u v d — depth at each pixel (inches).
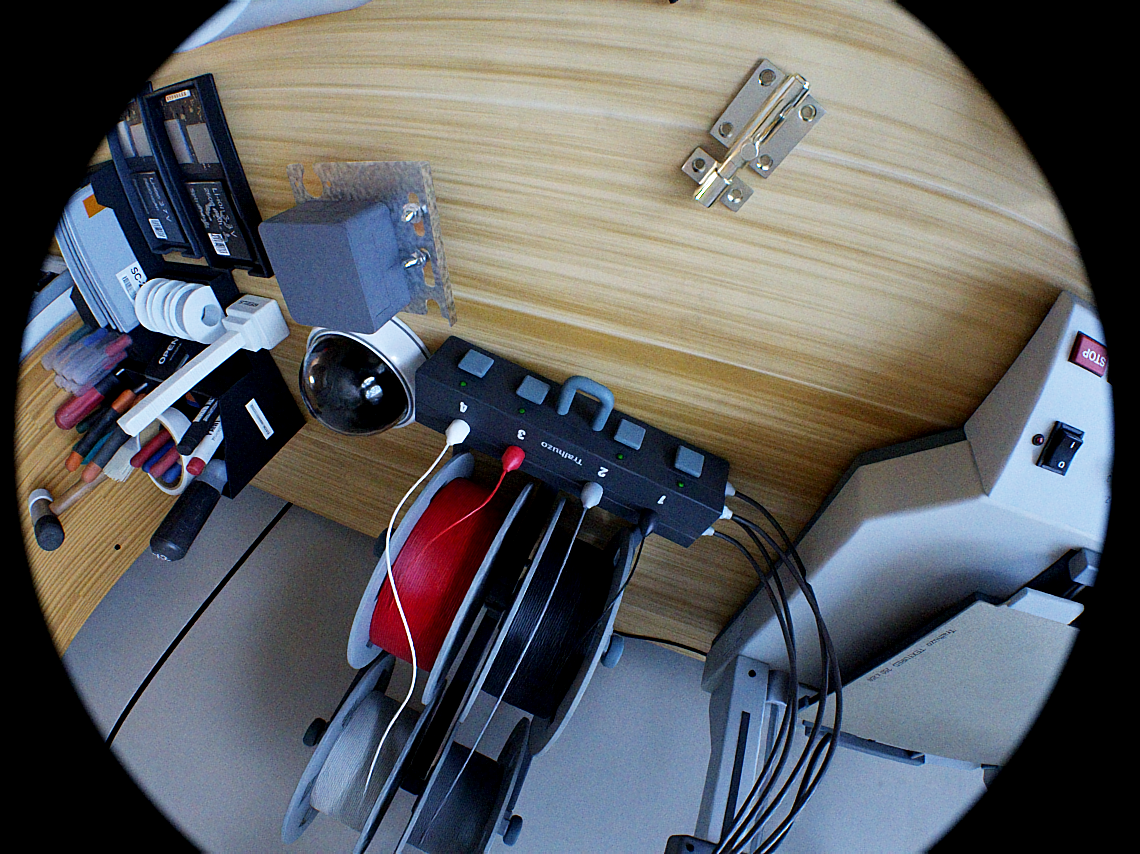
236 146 12.32
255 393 18.60
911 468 10.33
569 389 12.61
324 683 24.04
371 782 14.83
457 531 13.68
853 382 11.05
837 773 22.03
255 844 18.50
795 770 10.01
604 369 13.50
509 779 15.19
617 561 15.82
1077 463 7.86
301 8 6.99
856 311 9.88
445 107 9.88
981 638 9.73
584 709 24.06
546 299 12.55
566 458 13.35
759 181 8.86
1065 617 8.19
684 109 8.44
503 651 13.07
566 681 12.99
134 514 24.43
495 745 22.67
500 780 16.51
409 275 11.96
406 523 12.64
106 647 23.69
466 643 26.07
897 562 10.79
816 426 12.30
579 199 10.39
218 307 16.30
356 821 14.70
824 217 8.86
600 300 12.00
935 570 10.51
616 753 22.68
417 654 13.45
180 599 26.33
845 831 20.11
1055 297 7.91
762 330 11.02
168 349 18.38
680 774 22.09
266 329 16.31
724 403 12.86
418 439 19.44
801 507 14.52
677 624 22.80
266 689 23.52
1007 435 8.47
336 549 29.47
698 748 22.93
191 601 26.33
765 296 10.43
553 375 14.35
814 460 13.09
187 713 22.13
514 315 13.29
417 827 14.91
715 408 13.08
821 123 7.78
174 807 18.76
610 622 12.35
